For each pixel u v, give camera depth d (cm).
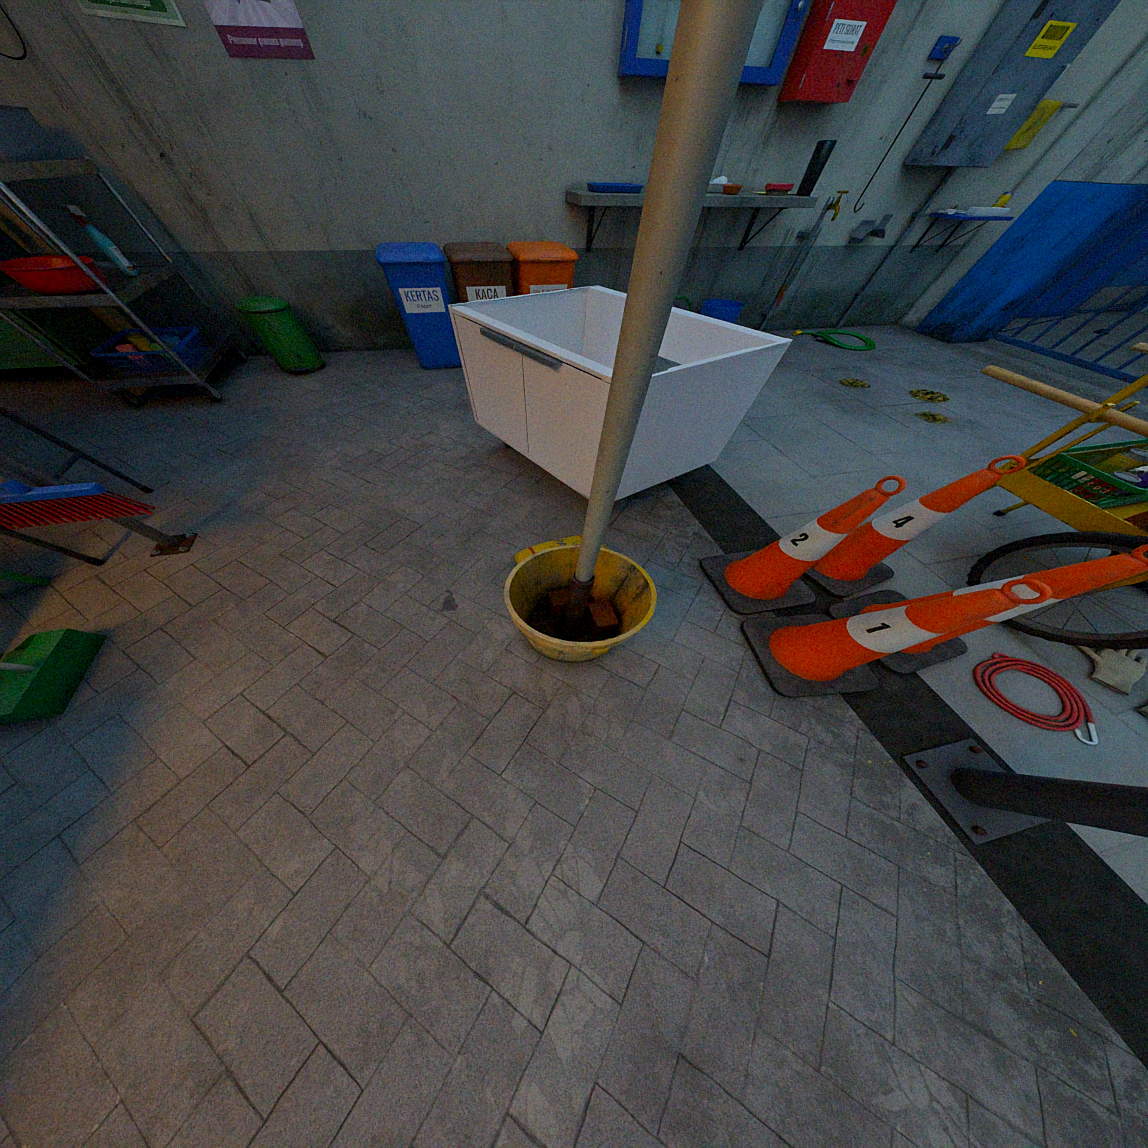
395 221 172.7
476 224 179.6
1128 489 80.7
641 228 19.0
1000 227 220.9
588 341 134.7
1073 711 84.8
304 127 142.5
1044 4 140.5
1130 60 170.2
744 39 13.4
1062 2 141.0
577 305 123.3
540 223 184.1
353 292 195.4
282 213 162.9
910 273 247.8
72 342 167.4
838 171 188.5
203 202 155.3
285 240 171.3
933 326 262.0
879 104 168.5
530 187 171.1
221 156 145.0
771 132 170.0
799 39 146.5
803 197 176.8
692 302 236.7
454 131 150.9
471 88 141.8
